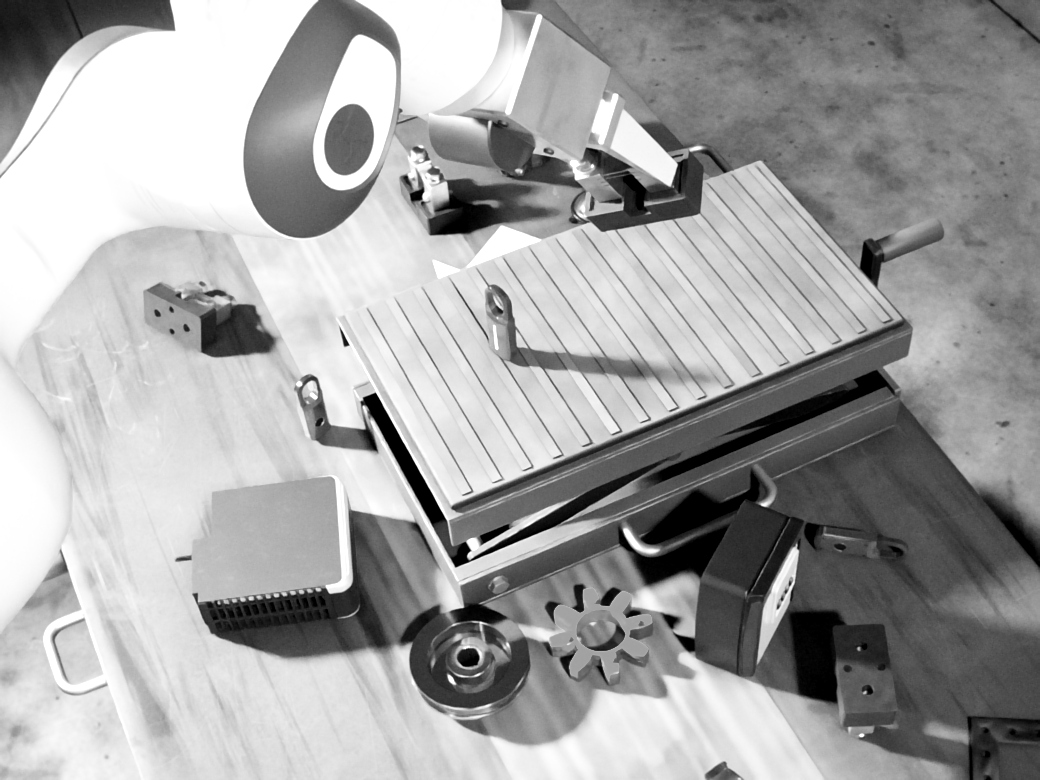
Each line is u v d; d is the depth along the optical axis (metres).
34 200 0.695
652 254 1.266
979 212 2.253
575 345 1.206
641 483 1.276
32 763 1.749
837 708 1.131
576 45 0.825
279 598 1.183
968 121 2.391
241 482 1.308
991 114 2.399
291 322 1.427
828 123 2.405
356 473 1.306
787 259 1.253
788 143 2.378
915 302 2.141
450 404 1.173
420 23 0.727
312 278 1.463
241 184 0.663
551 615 1.201
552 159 1.554
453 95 0.773
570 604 1.207
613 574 1.223
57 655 1.235
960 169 2.318
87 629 1.869
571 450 1.138
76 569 1.258
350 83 0.671
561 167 1.546
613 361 1.192
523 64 0.794
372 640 1.197
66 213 0.712
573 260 1.267
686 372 1.179
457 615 1.174
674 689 1.151
